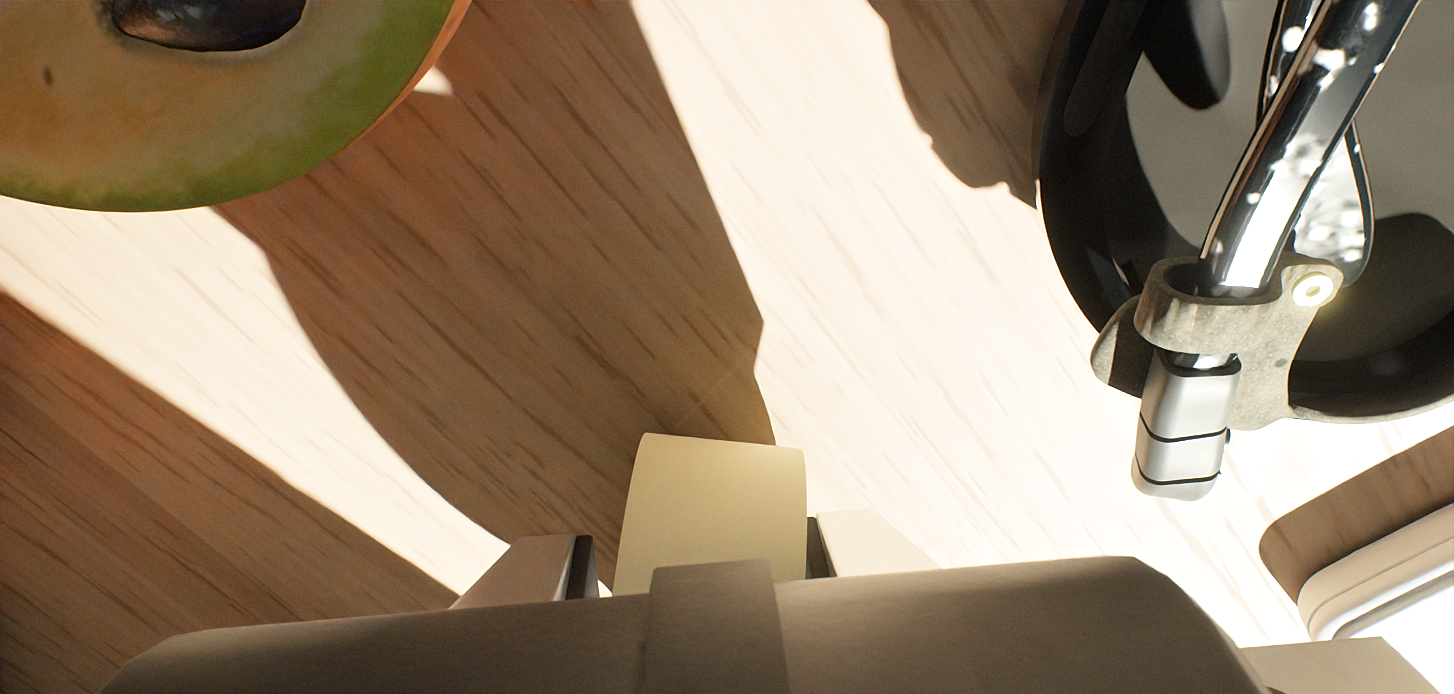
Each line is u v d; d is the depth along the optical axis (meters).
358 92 0.099
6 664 0.191
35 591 0.180
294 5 0.095
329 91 0.100
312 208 0.140
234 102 0.103
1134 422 0.151
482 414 0.156
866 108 0.129
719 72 0.128
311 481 0.165
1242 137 0.121
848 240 0.139
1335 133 0.089
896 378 0.149
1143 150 0.122
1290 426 0.150
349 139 0.102
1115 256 0.125
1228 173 0.123
